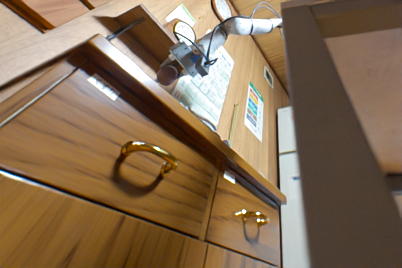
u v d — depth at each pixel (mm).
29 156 193
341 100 74
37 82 218
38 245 171
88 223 204
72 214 196
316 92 79
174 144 350
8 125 188
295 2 166
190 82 952
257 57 2061
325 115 70
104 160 247
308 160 58
